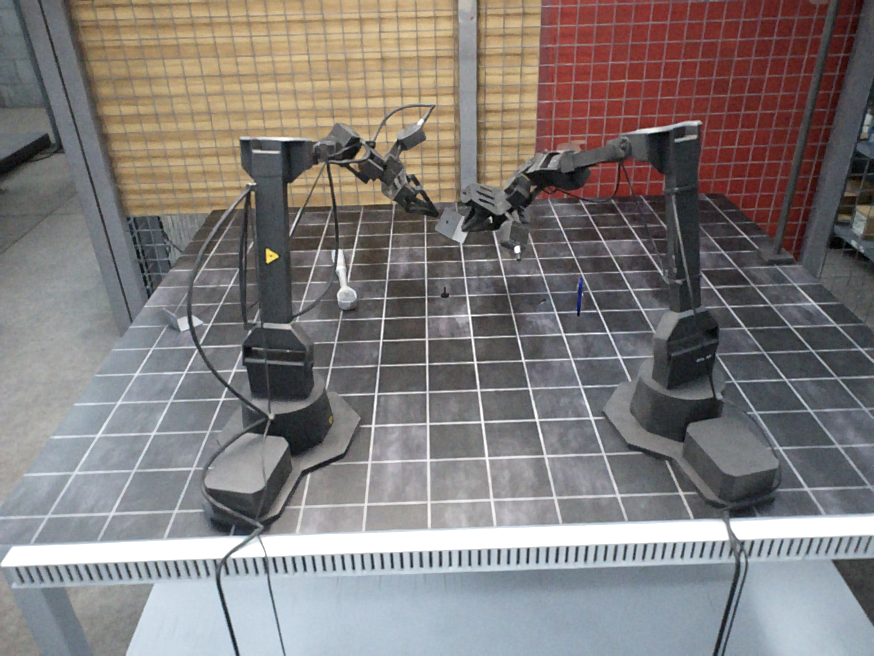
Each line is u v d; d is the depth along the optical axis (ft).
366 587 4.705
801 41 6.570
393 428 3.617
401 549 2.936
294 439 3.377
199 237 5.883
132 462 3.443
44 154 16.639
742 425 3.282
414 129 4.243
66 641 3.394
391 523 3.050
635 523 3.025
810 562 4.790
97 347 8.968
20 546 3.011
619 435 3.503
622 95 6.773
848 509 3.053
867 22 6.317
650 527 3.005
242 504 3.024
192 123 6.770
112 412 3.801
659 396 3.376
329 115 6.764
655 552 2.989
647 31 6.489
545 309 4.659
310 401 3.379
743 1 6.383
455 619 4.473
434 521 3.054
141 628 4.480
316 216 6.230
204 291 5.019
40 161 16.151
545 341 4.311
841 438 3.458
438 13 6.335
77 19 6.286
